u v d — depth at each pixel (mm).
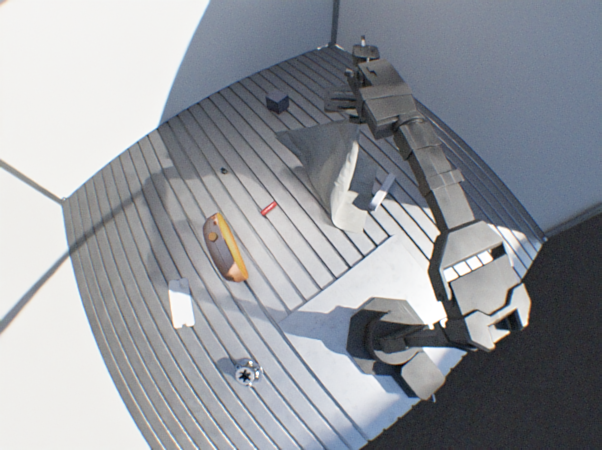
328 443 512
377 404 539
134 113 775
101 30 471
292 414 545
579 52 323
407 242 701
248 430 528
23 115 469
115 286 669
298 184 774
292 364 595
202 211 764
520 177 690
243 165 806
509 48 470
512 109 582
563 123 457
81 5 383
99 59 533
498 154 729
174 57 706
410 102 271
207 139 869
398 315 545
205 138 856
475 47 557
